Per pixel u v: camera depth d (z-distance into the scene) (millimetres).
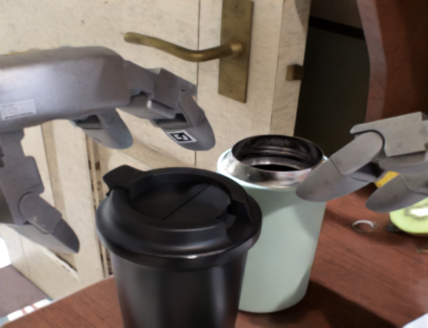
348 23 769
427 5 574
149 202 350
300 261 452
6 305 1553
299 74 649
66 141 1065
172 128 348
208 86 725
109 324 467
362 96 809
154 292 344
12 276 1660
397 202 332
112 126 375
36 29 963
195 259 317
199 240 319
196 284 339
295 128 924
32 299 1579
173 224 317
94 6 817
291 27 612
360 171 290
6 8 1008
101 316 475
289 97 674
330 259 549
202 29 686
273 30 612
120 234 327
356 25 762
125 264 340
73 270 1365
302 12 611
